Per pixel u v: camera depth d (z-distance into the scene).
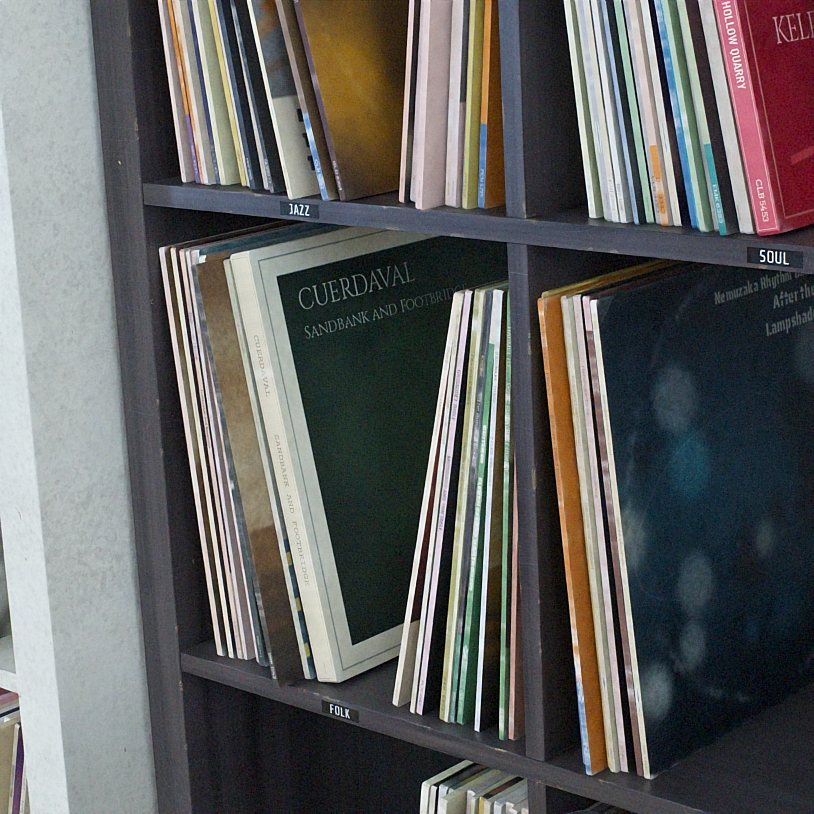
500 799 1.464
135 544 1.639
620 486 1.333
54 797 1.646
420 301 1.632
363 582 1.568
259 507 1.540
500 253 1.704
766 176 1.201
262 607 1.539
